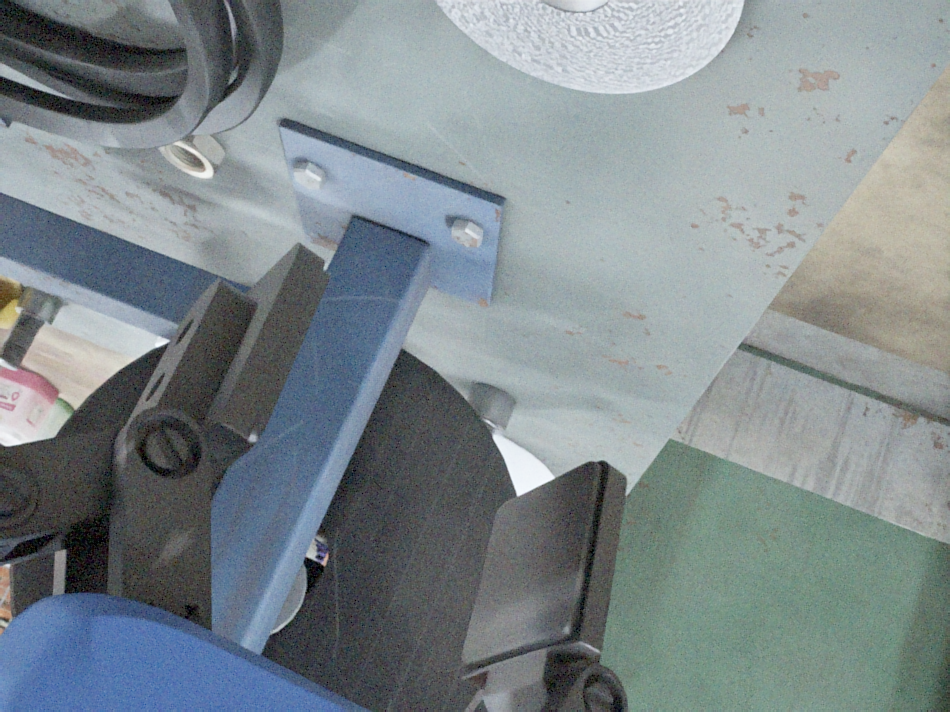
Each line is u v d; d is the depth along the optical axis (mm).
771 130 318
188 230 577
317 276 163
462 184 416
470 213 427
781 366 2199
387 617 465
